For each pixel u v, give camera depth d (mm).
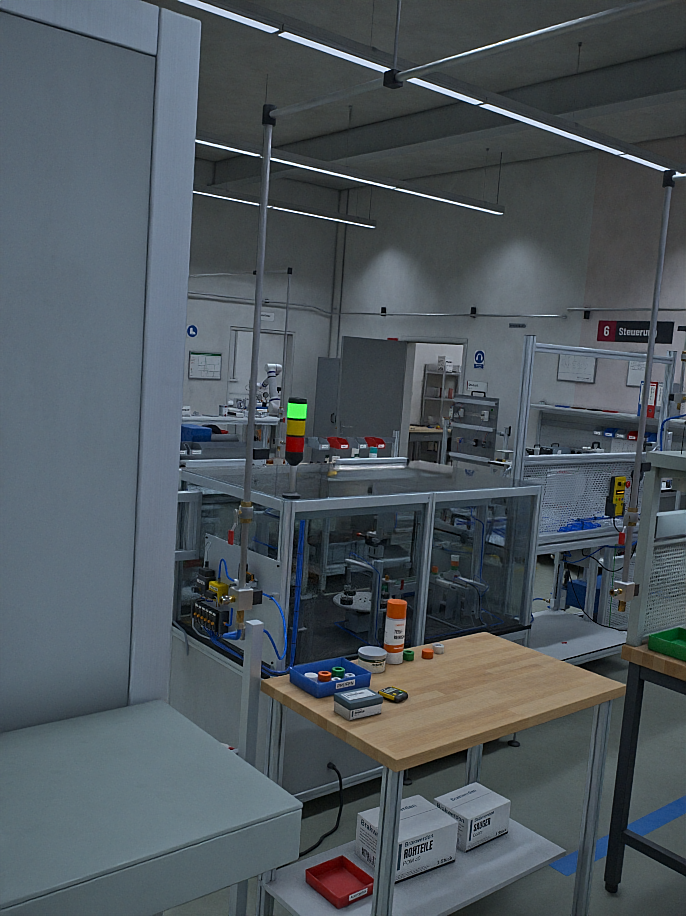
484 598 4678
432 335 10233
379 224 10908
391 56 4745
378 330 10965
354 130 8321
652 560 3033
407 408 10791
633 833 3045
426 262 10284
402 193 10575
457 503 4148
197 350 10482
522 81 6625
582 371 8621
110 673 775
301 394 11552
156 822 593
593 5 5161
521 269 9197
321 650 3613
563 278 8787
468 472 9840
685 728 4606
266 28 4276
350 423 10202
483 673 2789
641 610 2998
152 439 766
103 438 740
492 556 8476
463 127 7243
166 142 736
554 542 4826
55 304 699
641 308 8046
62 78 678
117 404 744
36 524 714
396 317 10704
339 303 11552
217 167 10249
